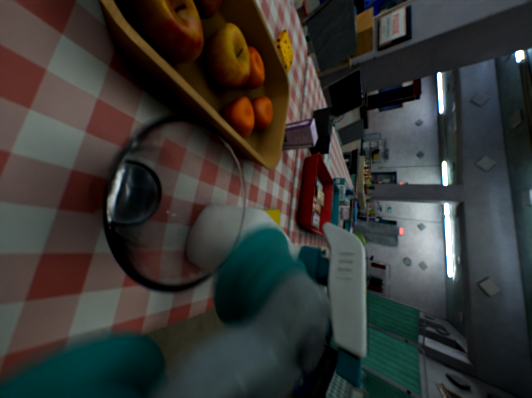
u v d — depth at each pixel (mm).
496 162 4629
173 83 183
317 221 738
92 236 165
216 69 241
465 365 4226
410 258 9243
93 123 164
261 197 408
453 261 7557
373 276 9564
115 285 180
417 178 9835
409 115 10763
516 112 4211
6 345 127
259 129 350
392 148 10892
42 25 138
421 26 1547
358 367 113
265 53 337
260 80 319
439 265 8568
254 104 325
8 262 127
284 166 507
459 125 5396
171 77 166
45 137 140
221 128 243
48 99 141
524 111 4076
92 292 165
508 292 4107
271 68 362
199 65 255
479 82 5239
